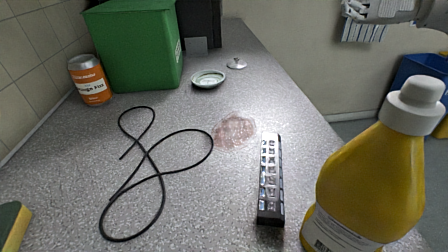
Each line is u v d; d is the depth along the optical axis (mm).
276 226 281
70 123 477
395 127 134
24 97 444
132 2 564
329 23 1421
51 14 552
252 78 637
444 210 1253
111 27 482
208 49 852
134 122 475
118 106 529
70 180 351
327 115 1895
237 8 1285
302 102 527
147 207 310
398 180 147
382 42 1561
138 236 277
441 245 1102
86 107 529
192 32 772
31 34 480
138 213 302
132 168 369
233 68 689
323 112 1877
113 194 328
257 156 386
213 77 625
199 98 551
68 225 290
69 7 632
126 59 528
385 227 164
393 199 152
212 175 354
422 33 1566
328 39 1486
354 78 1713
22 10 462
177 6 715
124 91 578
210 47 813
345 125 1905
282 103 525
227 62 740
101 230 279
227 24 1179
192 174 357
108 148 410
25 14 469
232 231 280
